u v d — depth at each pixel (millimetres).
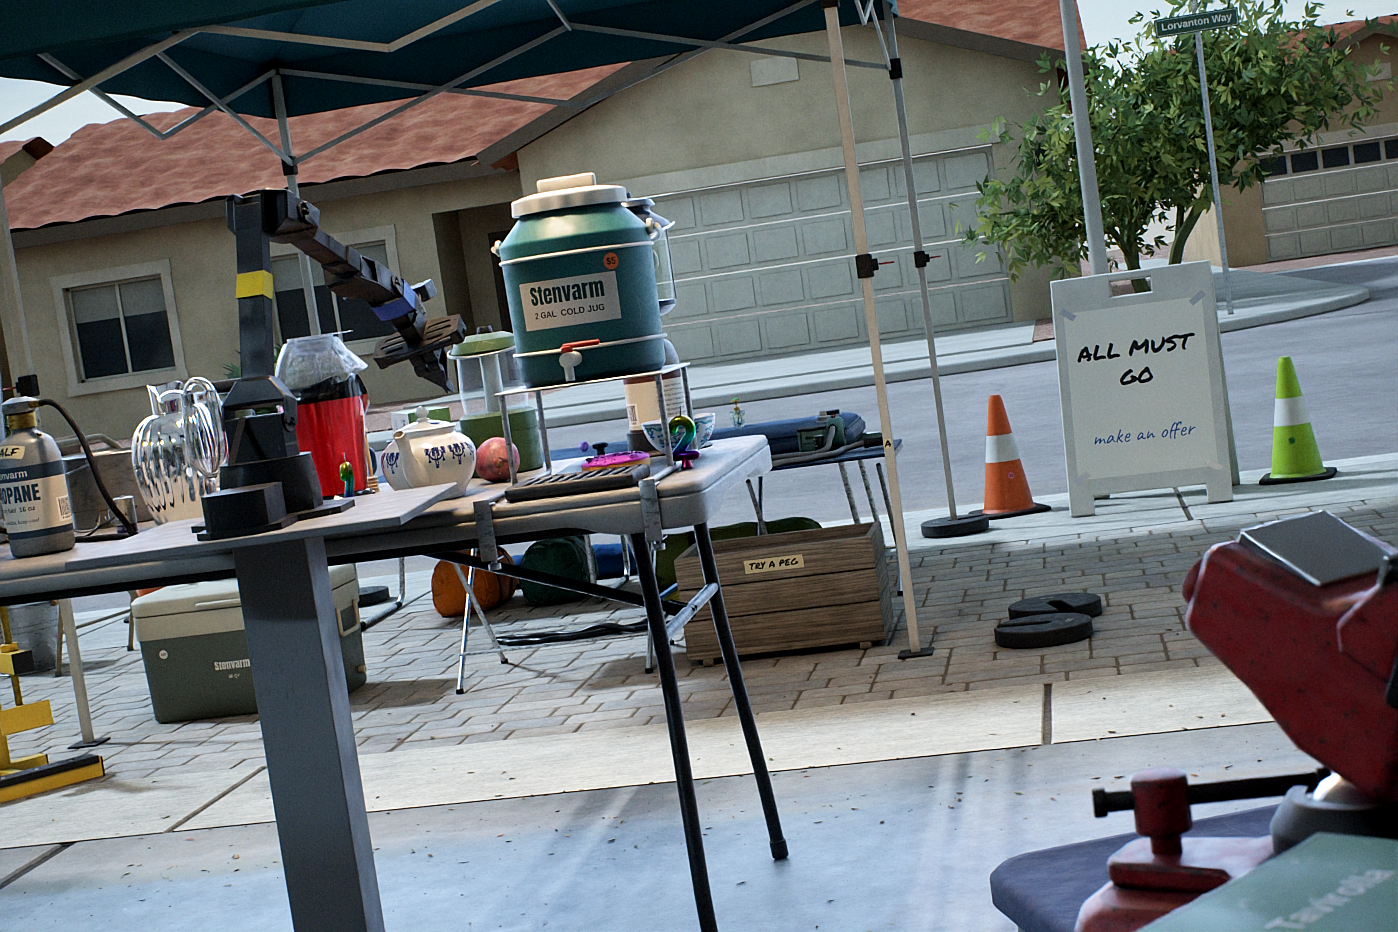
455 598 7334
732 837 3875
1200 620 569
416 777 4793
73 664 5817
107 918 3935
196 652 5954
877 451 6455
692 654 5685
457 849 4078
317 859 2820
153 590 8592
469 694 5776
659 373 3080
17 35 5619
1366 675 521
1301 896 387
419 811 4448
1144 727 4272
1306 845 418
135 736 5877
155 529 2951
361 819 2877
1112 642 5212
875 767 4259
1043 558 6784
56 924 3945
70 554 3182
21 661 5221
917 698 4873
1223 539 6621
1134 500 7891
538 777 4612
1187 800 588
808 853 3694
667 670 3069
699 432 3334
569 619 6917
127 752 5638
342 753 2823
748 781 4295
